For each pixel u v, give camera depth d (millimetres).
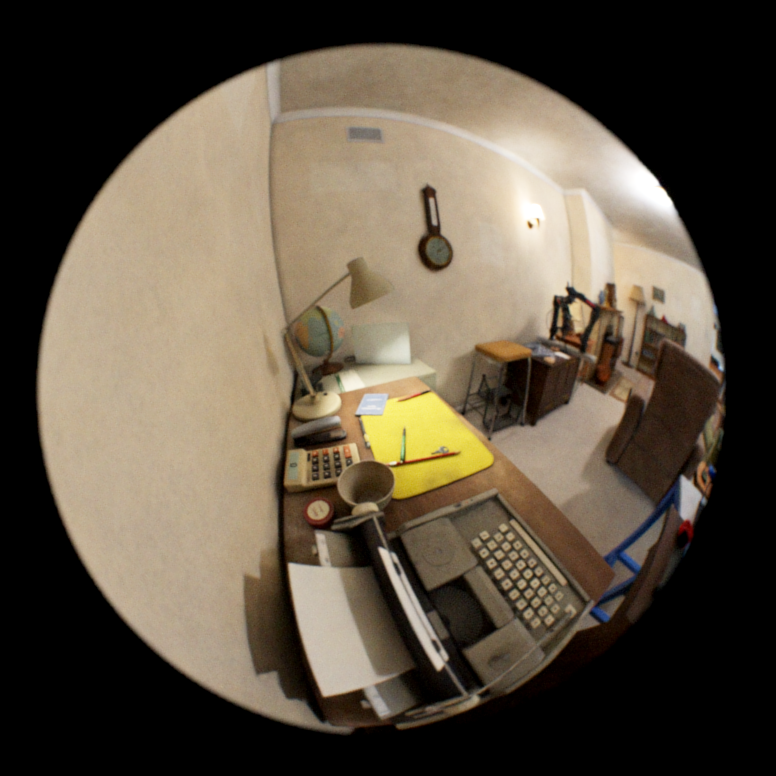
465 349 1540
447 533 228
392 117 565
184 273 174
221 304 305
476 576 166
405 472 423
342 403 713
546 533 234
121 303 70
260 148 387
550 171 791
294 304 1058
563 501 829
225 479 224
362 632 110
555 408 1611
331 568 173
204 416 216
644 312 1515
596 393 1667
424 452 469
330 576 163
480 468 400
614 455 809
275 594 193
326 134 581
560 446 1205
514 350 1247
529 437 1373
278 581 225
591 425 1280
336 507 363
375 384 860
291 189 741
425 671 62
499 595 138
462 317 1414
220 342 296
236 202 319
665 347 337
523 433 1426
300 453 464
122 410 77
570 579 124
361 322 1224
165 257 124
